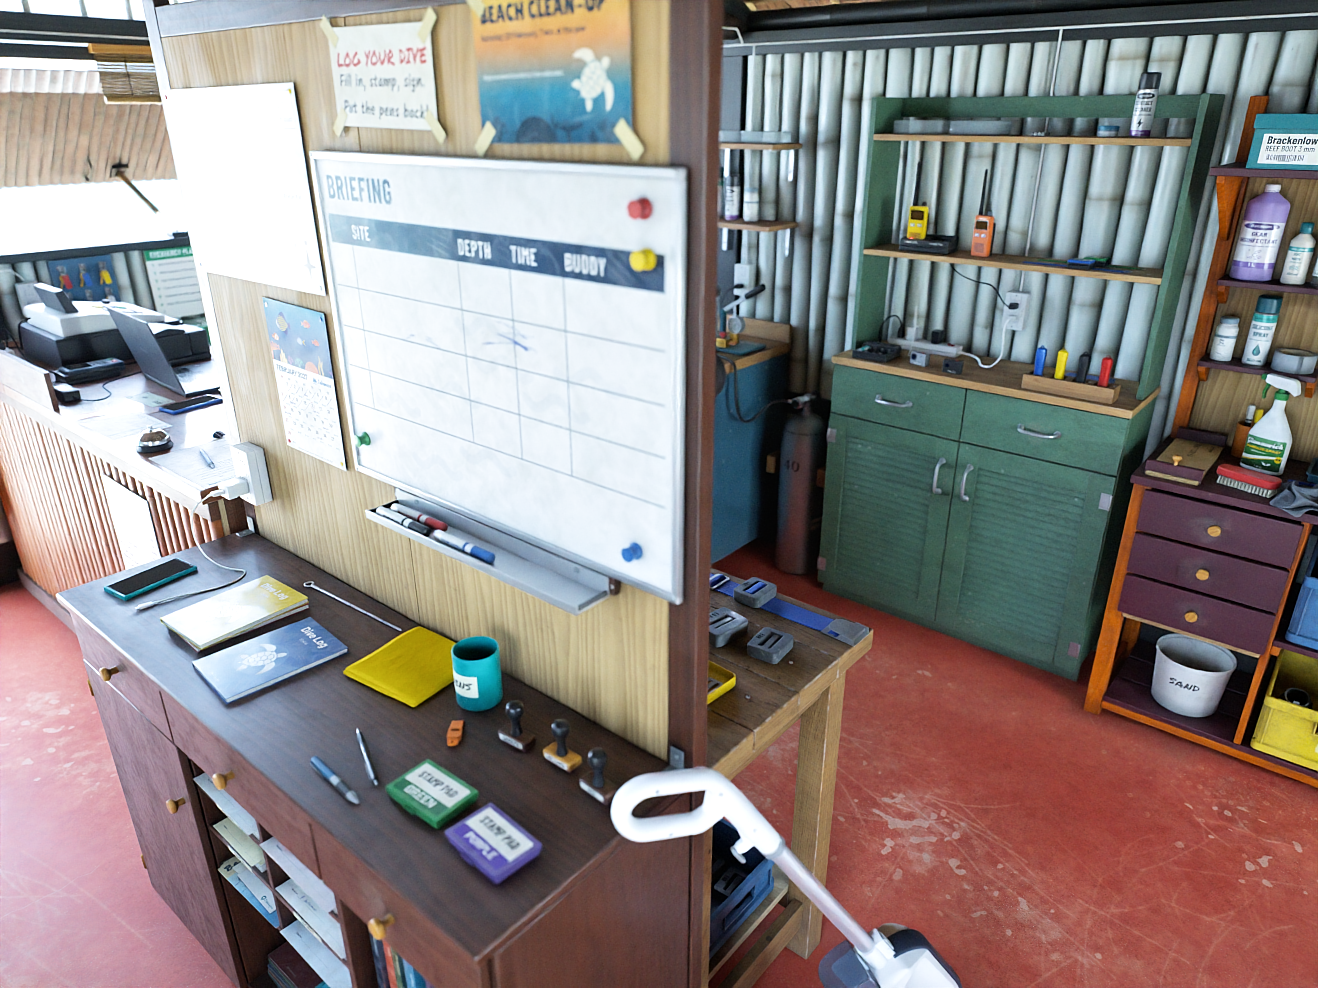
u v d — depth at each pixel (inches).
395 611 67.35
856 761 101.39
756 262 142.03
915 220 115.88
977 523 115.60
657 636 48.79
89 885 85.12
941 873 86.48
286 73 55.15
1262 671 95.67
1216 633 96.80
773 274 140.61
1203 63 97.02
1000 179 113.72
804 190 131.84
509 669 59.52
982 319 120.59
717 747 54.39
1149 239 105.15
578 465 47.96
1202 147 93.46
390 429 59.07
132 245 139.76
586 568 49.95
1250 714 100.42
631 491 45.91
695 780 45.62
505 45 42.52
